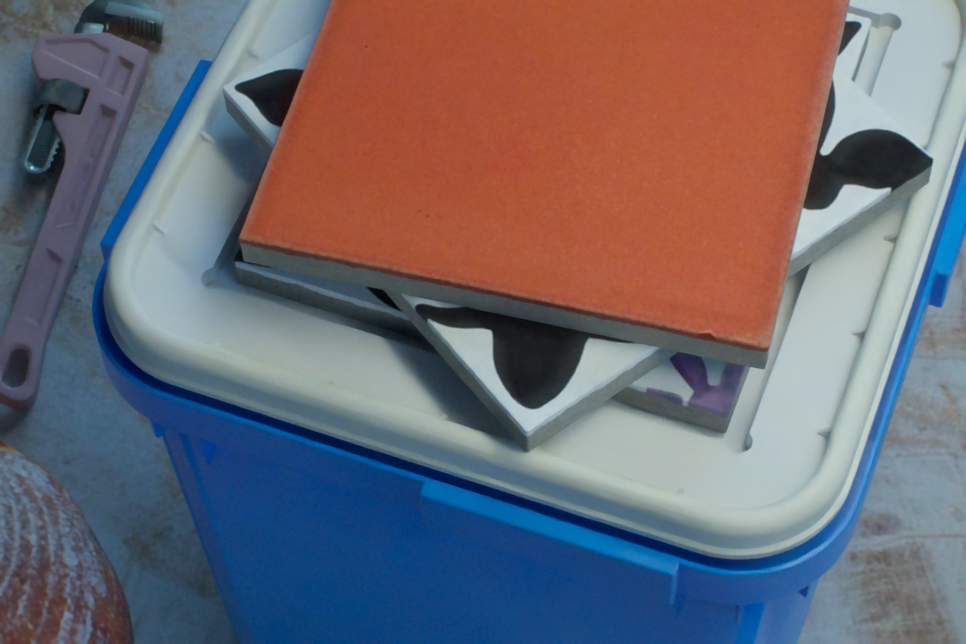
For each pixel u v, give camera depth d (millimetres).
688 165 958
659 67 984
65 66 1410
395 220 947
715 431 953
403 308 959
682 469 935
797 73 981
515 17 999
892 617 1246
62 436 1310
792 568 927
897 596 1253
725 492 929
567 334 938
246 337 968
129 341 969
